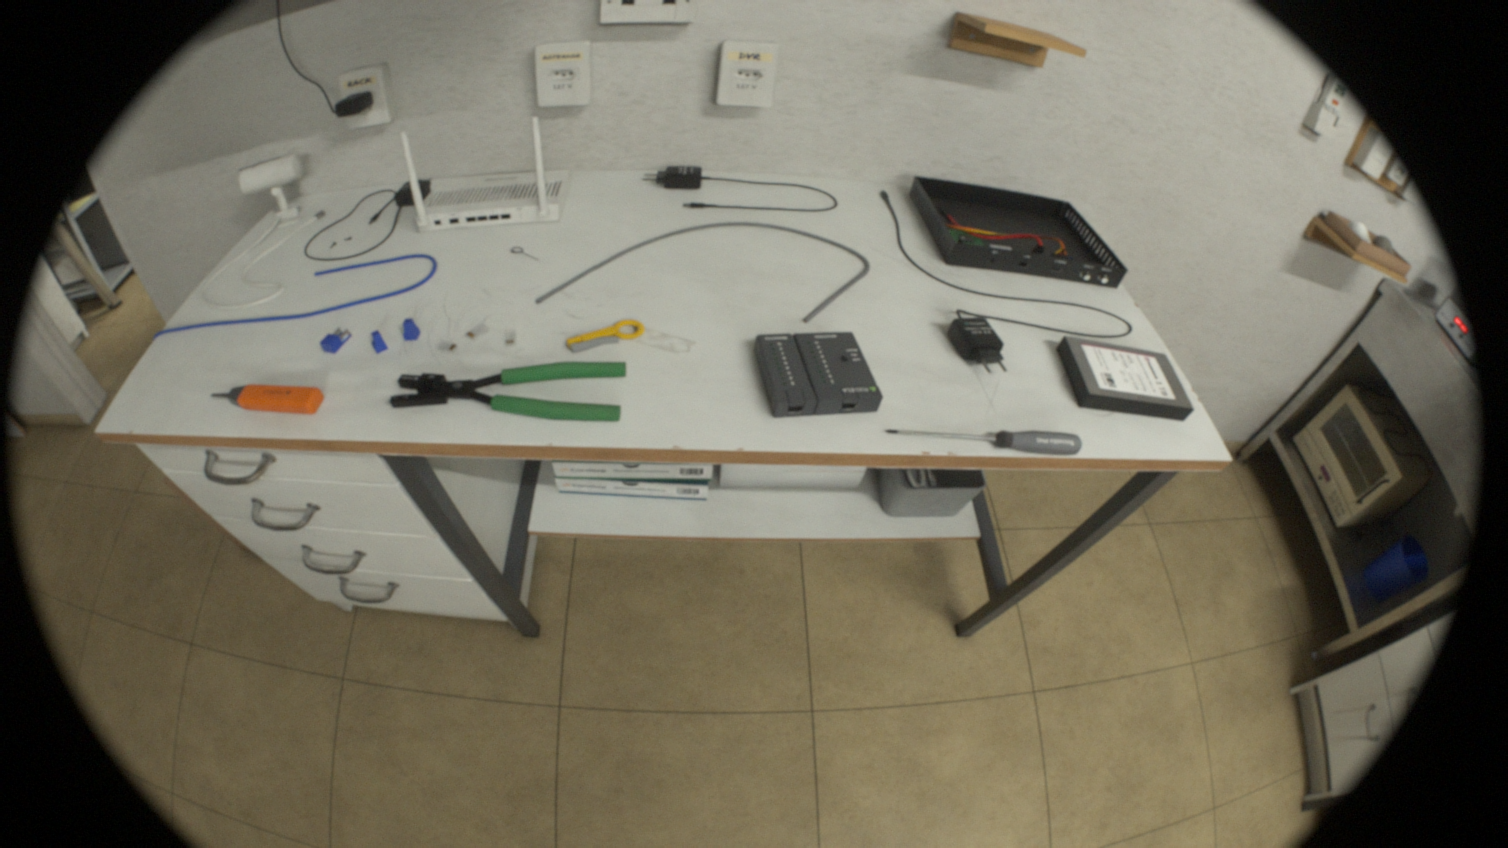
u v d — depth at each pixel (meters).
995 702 1.123
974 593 1.291
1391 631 1.164
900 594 1.283
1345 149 0.677
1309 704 1.030
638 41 0.686
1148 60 0.646
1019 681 1.154
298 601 1.130
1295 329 1.146
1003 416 0.592
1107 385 0.601
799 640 1.202
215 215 0.830
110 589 1.025
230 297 0.650
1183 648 1.200
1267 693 1.099
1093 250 0.826
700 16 0.654
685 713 1.085
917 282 0.729
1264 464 1.621
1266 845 0.799
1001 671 1.170
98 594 1.004
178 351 0.578
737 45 0.673
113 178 0.669
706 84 0.757
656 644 1.175
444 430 0.531
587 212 0.788
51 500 1.141
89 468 1.249
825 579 1.297
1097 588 1.309
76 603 0.963
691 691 1.116
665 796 0.968
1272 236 0.916
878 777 1.014
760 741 1.056
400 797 0.888
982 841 0.914
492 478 0.992
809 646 1.195
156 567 1.103
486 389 0.566
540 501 1.144
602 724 1.054
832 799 0.981
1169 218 0.924
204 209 0.811
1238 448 1.612
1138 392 0.600
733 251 0.740
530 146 0.832
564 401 0.563
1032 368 0.644
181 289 0.969
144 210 0.765
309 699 0.987
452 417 0.541
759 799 0.976
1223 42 0.572
